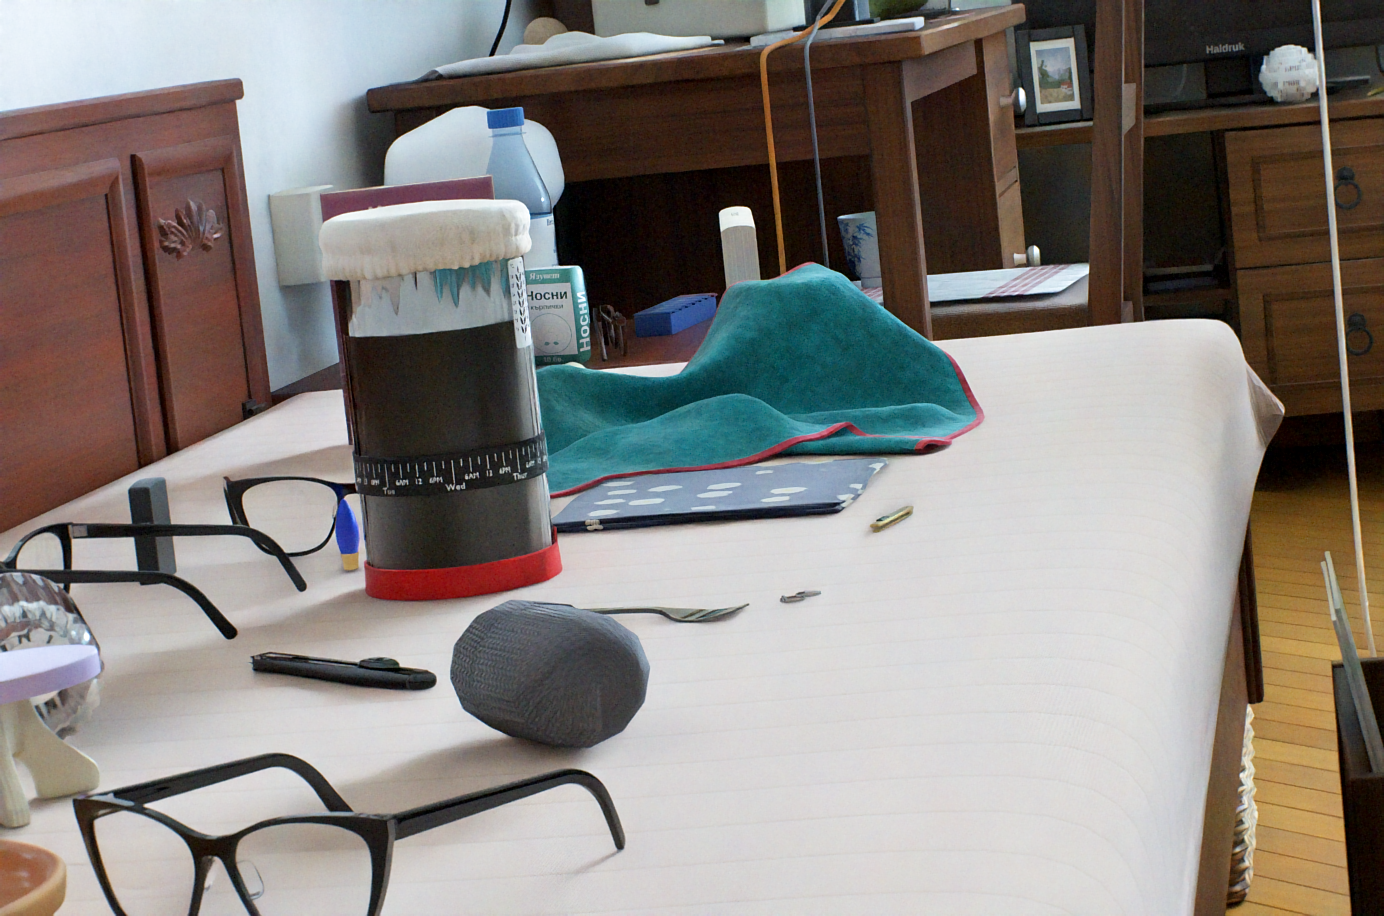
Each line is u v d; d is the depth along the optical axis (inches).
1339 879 116.24
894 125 129.29
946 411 87.95
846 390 89.77
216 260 109.79
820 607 64.54
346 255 69.48
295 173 125.17
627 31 144.21
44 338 95.00
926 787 49.47
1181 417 85.97
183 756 57.33
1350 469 133.61
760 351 89.32
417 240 68.77
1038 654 58.11
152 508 75.61
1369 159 191.18
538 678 53.53
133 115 102.73
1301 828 123.30
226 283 110.59
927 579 66.09
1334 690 98.60
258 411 111.60
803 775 51.06
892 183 129.62
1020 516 72.19
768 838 47.55
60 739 55.11
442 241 68.88
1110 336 103.10
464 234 68.98
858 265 152.70
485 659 54.66
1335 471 201.65
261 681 63.20
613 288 163.29
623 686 54.00
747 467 82.59
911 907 43.35
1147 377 92.99
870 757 51.70
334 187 124.39
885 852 46.09
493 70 133.37
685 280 162.59
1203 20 199.87
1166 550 68.75
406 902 46.36
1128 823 49.36
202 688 63.13
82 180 97.99
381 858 43.41
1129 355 98.04
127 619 71.57
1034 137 194.32
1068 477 76.81
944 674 57.11
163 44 112.23
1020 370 97.49
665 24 143.87
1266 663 151.36
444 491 69.60
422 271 68.94
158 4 112.05
